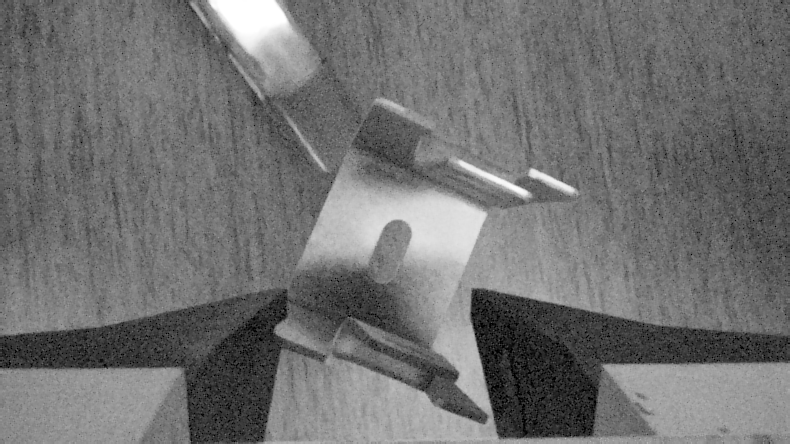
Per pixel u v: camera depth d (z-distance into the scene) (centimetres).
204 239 23.2
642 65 25.9
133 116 23.3
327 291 14.1
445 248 14.7
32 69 23.1
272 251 23.4
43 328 22.2
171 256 23.0
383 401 23.3
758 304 25.4
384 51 24.7
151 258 22.9
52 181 22.8
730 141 26.0
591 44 25.8
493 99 25.0
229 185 23.5
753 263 25.6
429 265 14.6
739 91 26.3
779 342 6.3
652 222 25.3
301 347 9.0
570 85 25.5
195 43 23.9
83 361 5.4
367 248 14.3
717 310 25.2
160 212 23.1
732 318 25.2
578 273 24.7
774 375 5.0
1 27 23.1
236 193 23.5
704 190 25.7
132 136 23.3
